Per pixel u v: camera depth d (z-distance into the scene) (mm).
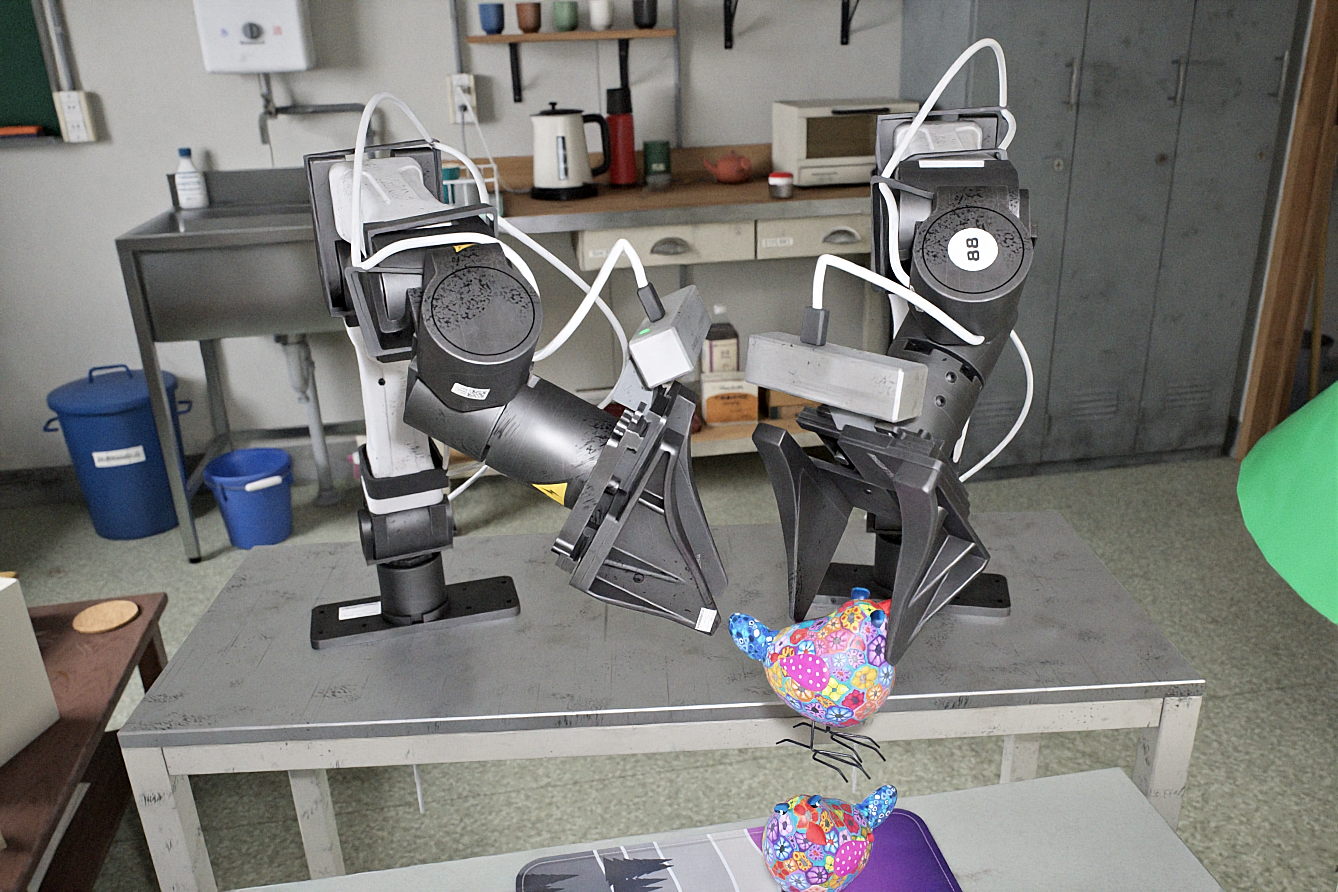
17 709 1435
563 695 907
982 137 799
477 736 891
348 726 880
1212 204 2837
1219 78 2711
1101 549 2650
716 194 2750
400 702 905
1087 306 2888
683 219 2574
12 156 2759
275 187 2878
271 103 2734
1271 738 1940
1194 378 3027
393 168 733
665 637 989
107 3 2667
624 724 890
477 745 894
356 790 1888
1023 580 1067
